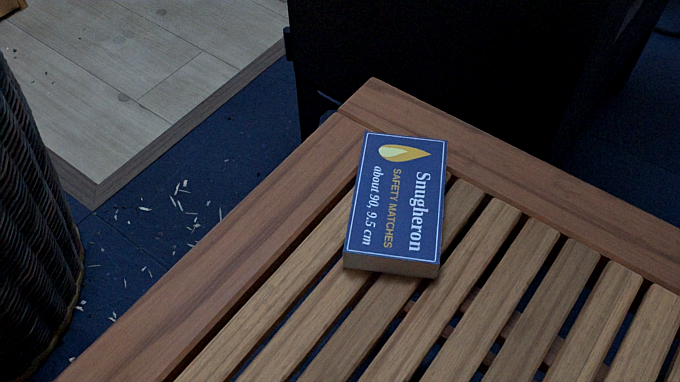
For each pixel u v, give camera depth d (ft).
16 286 2.310
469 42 1.980
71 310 2.843
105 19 4.308
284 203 1.473
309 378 1.209
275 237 1.413
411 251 1.305
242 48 4.092
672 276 1.336
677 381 1.196
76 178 3.361
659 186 3.285
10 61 4.039
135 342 1.257
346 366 1.223
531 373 1.209
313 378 1.209
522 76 1.937
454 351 1.240
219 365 1.227
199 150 3.486
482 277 2.920
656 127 3.553
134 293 2.923
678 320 1.276
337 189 1.503
